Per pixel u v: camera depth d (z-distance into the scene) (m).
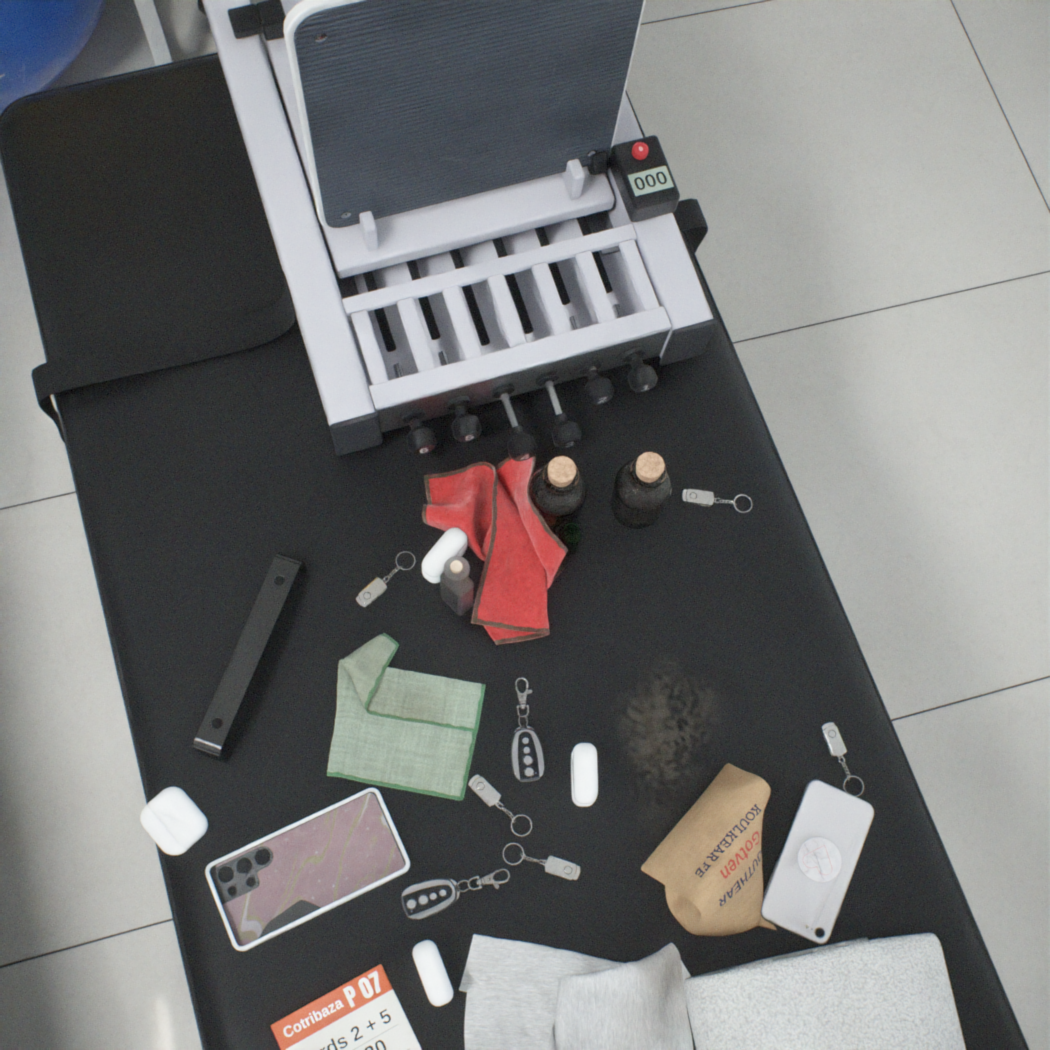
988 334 2.000
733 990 1.113
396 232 1.298
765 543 1.307
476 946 1.151
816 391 1.949
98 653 1.749
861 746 1.240
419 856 1.182
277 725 1.216
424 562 1.238
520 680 1.245
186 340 1.335
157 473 1.293
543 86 1.149
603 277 1.337
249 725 1.214
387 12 0.987
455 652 1.251
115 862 1.658
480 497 1.286
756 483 1.329
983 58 2.184
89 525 1.283
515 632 1.256
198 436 1.310
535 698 1.239
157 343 1.328
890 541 1.872
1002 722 1.789
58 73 1.889
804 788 1.223
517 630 1.251
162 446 1.304
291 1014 1.125
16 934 1.621
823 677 1.261
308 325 1.252
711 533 1.307
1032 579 1.864
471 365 1.250
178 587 1.255
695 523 1.310
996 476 1.917
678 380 1.363
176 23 2.114
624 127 1.341
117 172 1.411
